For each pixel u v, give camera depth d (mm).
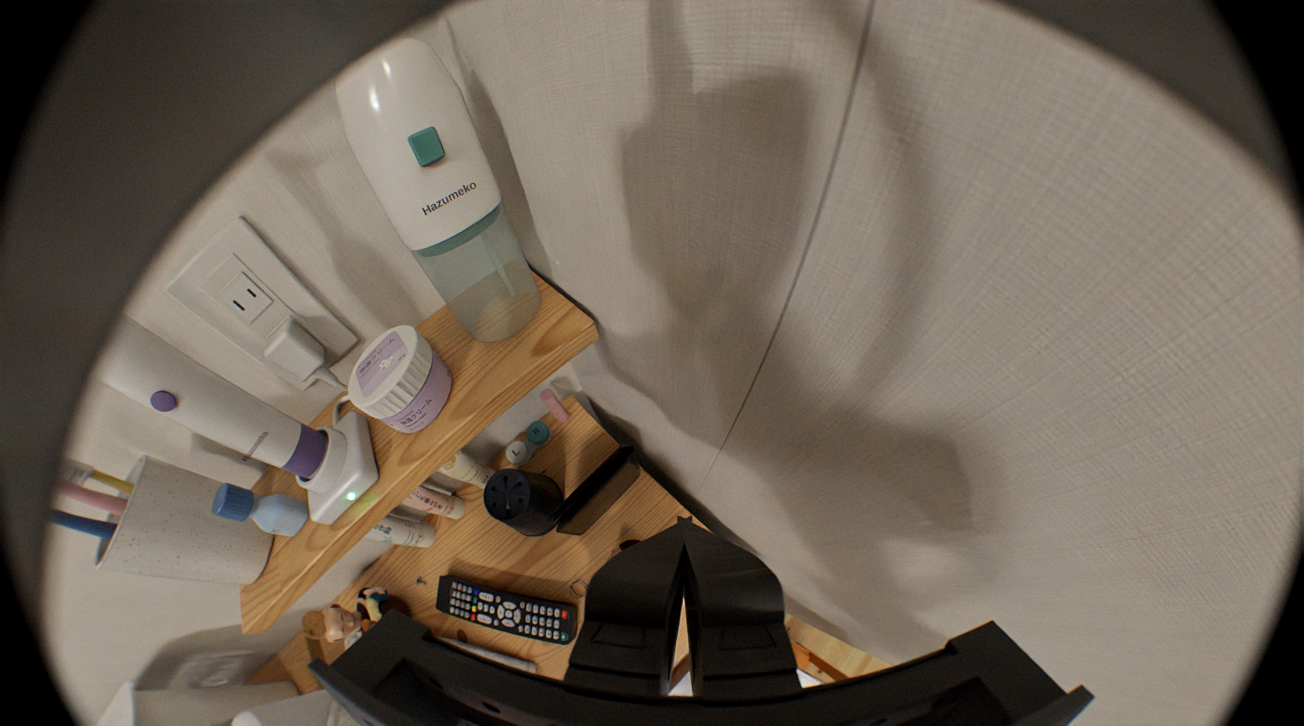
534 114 89
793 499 142
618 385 261
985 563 52
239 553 64
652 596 53
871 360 61
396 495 126
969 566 59
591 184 99
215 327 66
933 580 79
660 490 339
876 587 125
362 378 116
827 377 76
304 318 115
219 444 83
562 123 83
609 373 258
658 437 276
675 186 73
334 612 146
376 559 272
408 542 256
